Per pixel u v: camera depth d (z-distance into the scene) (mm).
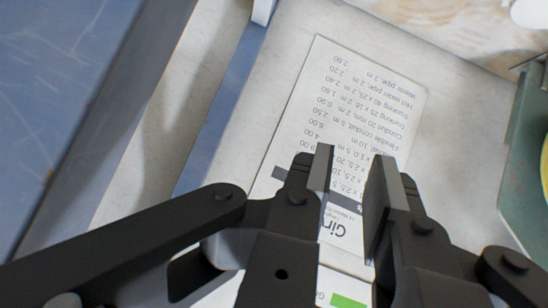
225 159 540
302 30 597
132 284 60
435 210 592
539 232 495
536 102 528
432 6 549
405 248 69
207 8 572
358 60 604
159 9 82
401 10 583
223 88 495
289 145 558
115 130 86
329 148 113
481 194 613
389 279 80
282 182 547
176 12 94
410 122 604
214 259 80
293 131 563
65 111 67
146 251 59
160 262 63
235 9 581
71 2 70
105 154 85
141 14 74
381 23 628
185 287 76
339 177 565
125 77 79
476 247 595
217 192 76
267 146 555
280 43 586
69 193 74
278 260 55
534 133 519
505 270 66
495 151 631
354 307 537
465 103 635
